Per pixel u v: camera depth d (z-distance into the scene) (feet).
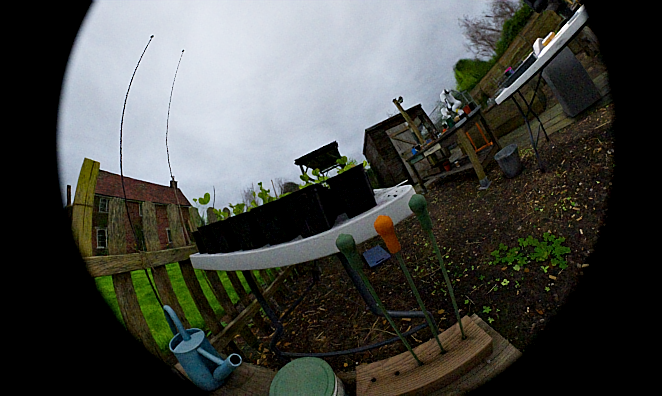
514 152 1.751
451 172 4.898
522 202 0.984
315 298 2.147
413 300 1.137
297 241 0.671
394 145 13.185
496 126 4.863
